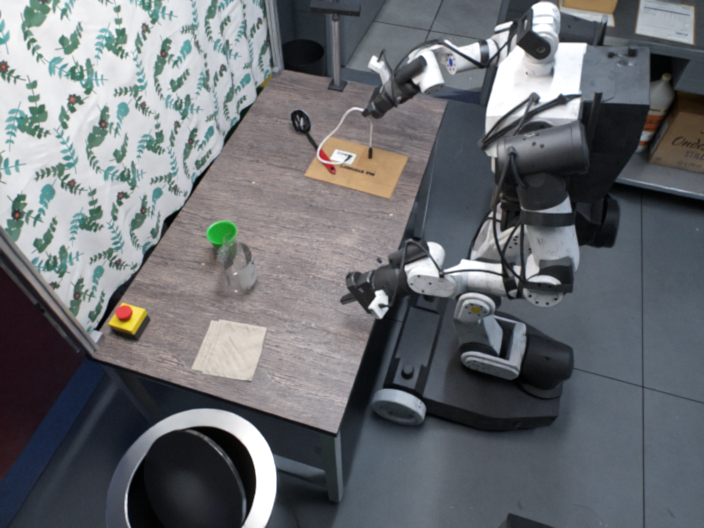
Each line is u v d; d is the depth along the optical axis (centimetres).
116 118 131.8
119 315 136.4
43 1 102.1
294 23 319.1
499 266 117.5
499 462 199.1
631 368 222.0
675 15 219.2
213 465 117.8
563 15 121.3
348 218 166.7
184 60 151.9
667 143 257.4
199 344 140.5
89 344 136.2
